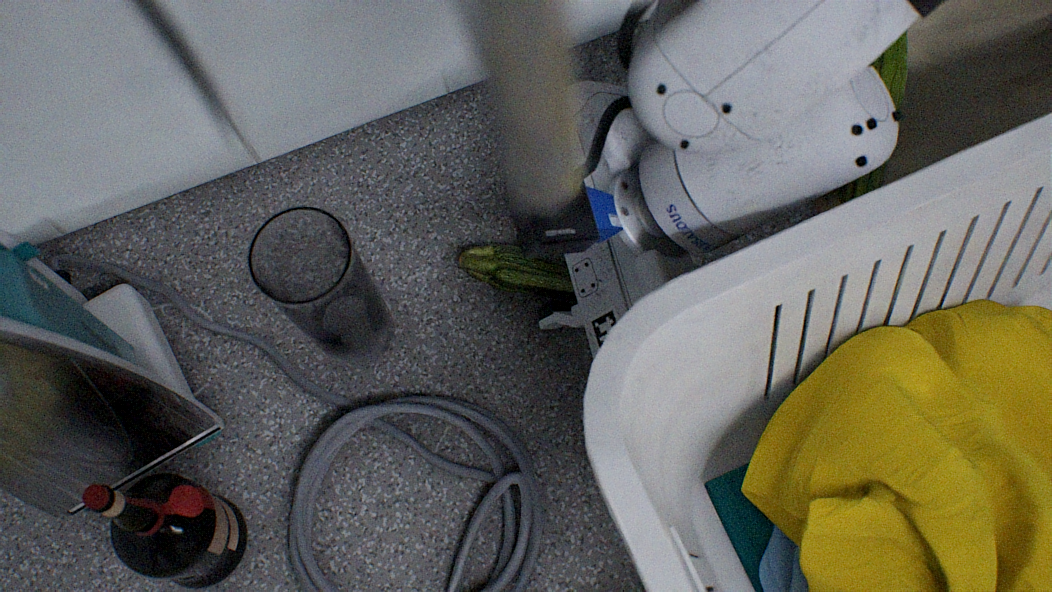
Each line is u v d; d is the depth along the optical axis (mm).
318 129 814
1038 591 588
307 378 770
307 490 734
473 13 126
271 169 825
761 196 610
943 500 584
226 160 806
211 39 176
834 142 571
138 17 166
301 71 192
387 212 807
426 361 768
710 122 528
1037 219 647
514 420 750
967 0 831
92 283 804
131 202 811
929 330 683
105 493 585
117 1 160
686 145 541
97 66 172
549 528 725
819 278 591
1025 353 652
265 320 786
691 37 506
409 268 791
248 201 817
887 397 623
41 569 739
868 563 603
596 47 840
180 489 665
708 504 720
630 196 685
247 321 787
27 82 169
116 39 168
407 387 763
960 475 595
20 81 168
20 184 192
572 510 728
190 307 787
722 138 535
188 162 205
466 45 204
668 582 516
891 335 652
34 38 161
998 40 818
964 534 580
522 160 156
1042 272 730
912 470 594
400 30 192
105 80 175
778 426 672
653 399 599
